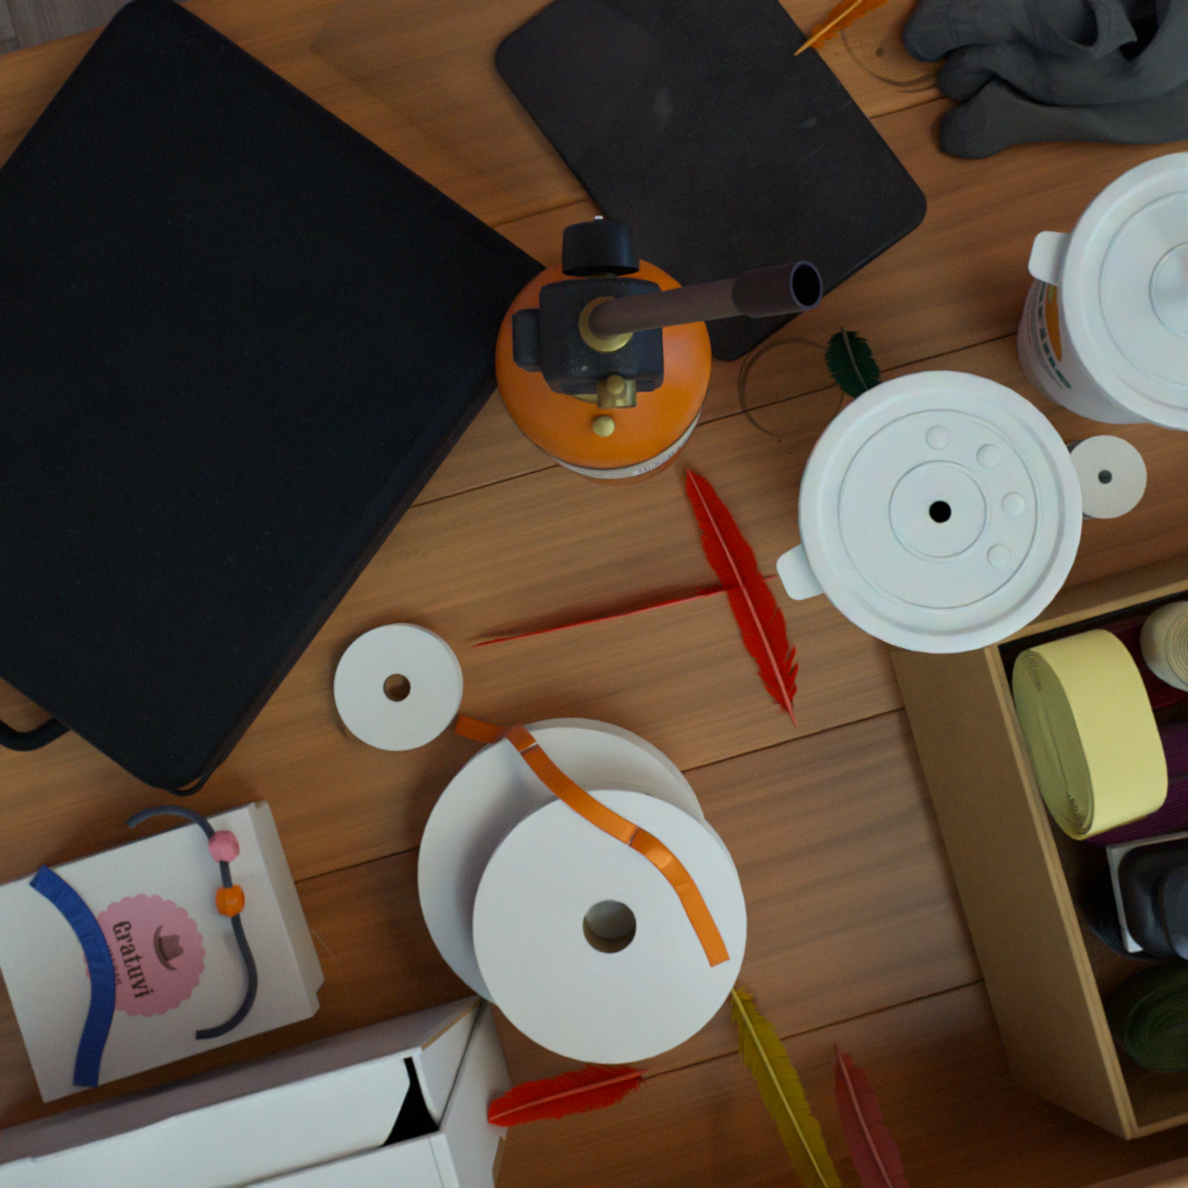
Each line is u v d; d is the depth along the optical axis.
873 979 0.893
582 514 0.902
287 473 0.848
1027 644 0.846
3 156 0.908
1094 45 0.851
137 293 0.851
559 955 0.820
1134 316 0.708
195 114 0.854
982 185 0.907
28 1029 0.837
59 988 0.838
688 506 0.902
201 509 0.847
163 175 0.853
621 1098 0.863
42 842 0.896
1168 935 0.740
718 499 0.895
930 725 0.849
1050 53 0.877
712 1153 0.890
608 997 0.819
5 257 0.851
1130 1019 0.792
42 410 0.849
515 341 0.566
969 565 0.704
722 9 0.901
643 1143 0.891
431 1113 0.712
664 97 0.900
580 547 0.901
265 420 0.848
